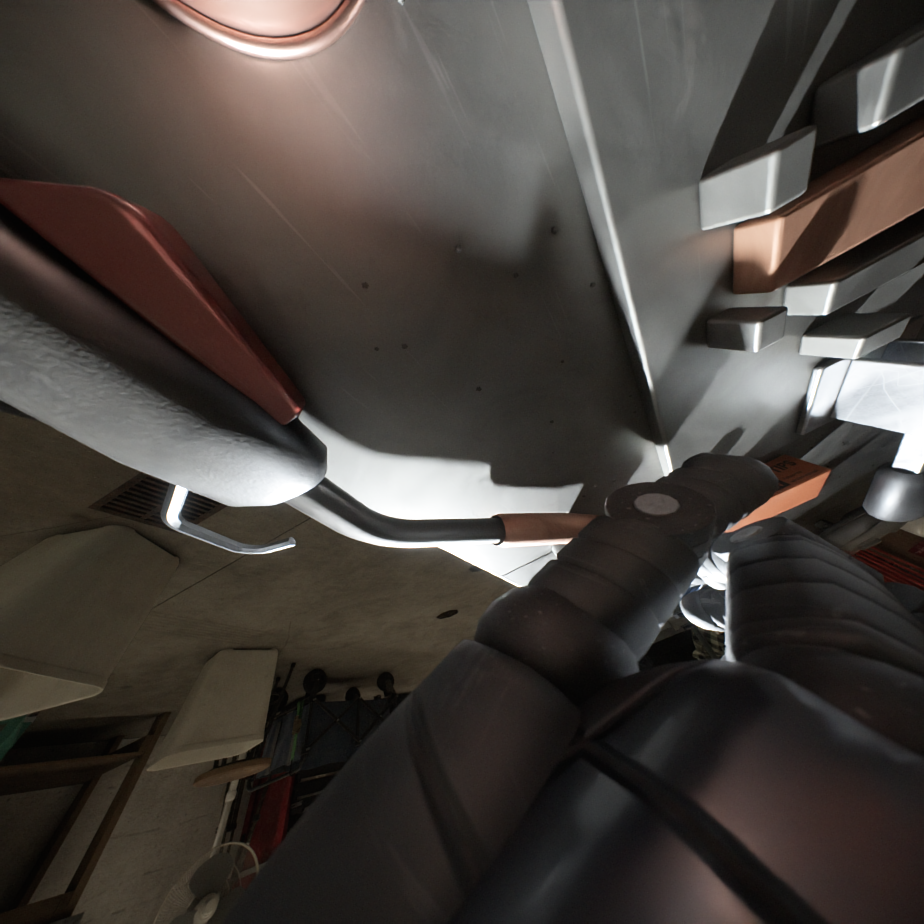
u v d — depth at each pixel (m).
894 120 0.075
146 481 0.892
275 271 0.069
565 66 0.056
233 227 0.062
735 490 0.053
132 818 1.898
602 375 0.113
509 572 0.204
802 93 0.066
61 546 0.860
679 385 0.117
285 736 1.882
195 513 1.011
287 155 0.058
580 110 0.059
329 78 0.053
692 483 0.055
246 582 1.318
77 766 1.647
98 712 1.747
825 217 0.075
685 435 0.140
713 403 0.129
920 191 0.077
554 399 0.114
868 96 0.062
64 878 1.615
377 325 0.081
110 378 0.052
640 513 0.051
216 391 0.061
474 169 0.066
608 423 0.131
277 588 1.405
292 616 1.603
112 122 0.050
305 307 0.075
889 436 0.217
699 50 0.058
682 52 0.057
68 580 0.767
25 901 1.466
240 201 0.060
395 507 0.131
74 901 1.345
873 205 0.076
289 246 0.066
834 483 0.252
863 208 0.076
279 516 1.116
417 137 0.061
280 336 0.077
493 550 0.178
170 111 0.051
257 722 1.452
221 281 0.067
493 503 0.148
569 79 0.057
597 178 0.067
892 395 0.126
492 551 0.179
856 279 0.089
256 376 0.065
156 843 1.898
